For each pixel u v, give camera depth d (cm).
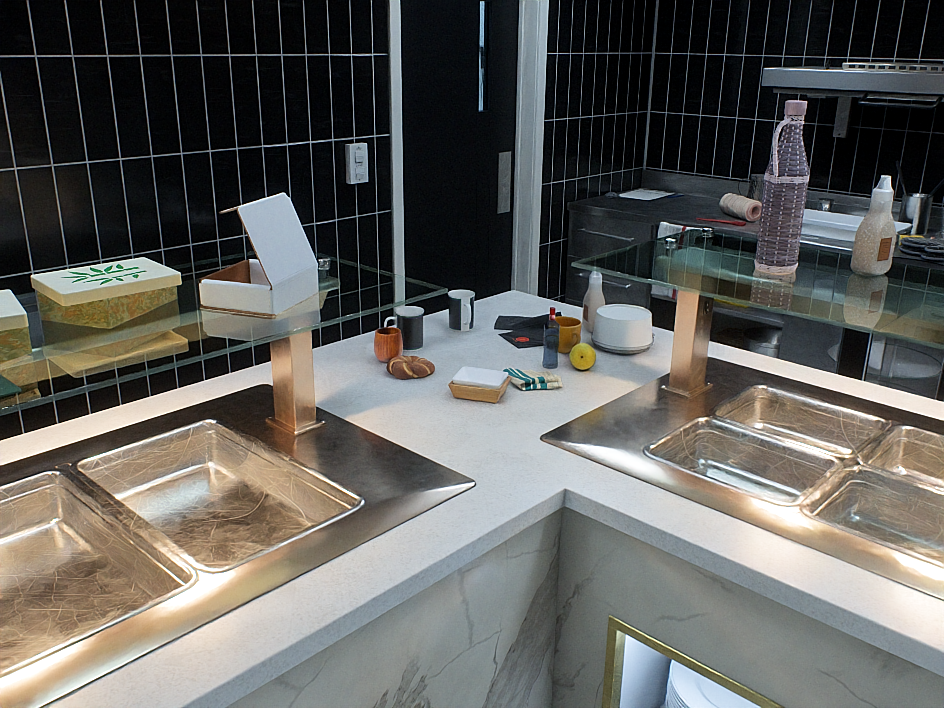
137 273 133.6
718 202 443.0
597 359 223.3
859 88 349.0
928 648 119.0
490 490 157.9
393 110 339.2
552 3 394.3
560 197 433.6
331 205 330.0
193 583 128.9
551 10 394.9
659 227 397.0
